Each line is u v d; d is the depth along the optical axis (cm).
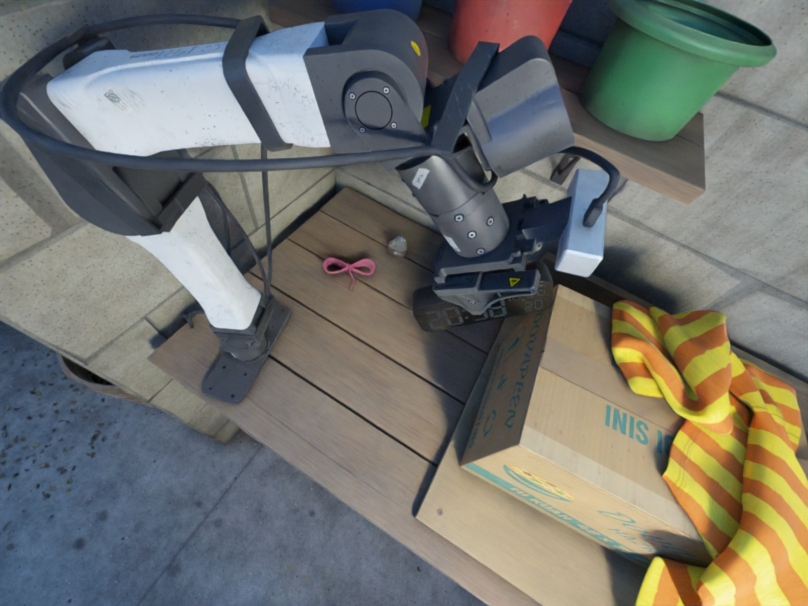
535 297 37.2
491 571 48.2
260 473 113.8
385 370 62.7
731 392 43.5
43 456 106.9
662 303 68.3
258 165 15.2
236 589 96.8
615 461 36.7
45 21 30.5
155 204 28.9
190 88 20.5
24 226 36.8
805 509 34.8
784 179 45.6
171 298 61.3
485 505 51.7
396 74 17.9
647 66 32.4
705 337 42.6
